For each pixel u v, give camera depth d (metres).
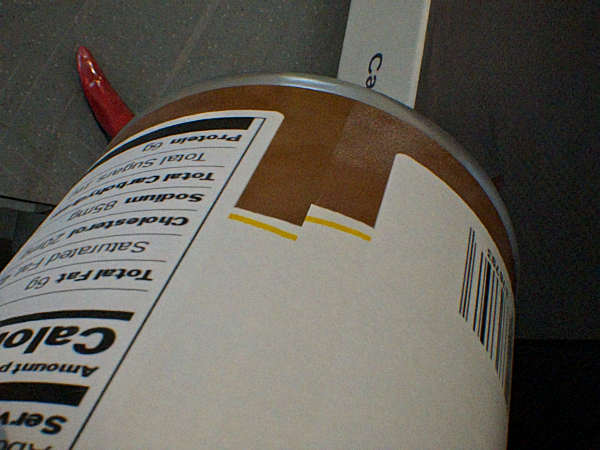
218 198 0.109
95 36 0.276
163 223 0.105
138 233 0.104
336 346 0.092
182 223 0.104
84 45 0.274
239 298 0.093
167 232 0.103
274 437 0.080
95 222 0.109
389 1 0.275
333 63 0.313
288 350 0.089
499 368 0.117
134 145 0.131
